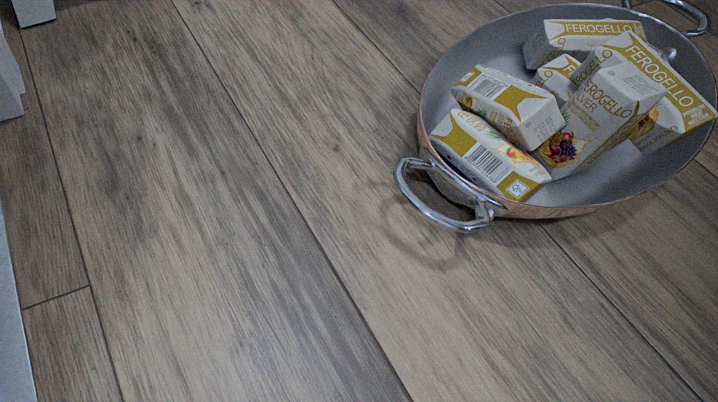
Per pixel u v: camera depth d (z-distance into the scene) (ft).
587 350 1.084
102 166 1.394
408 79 1.588
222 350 1.093
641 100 1.052
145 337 1.112
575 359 1.073
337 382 1.051
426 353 1.084
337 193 1.332
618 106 1.077
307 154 1.411
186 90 1.566
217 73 1.611
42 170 1.388
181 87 1.575
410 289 1.171
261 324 1.126
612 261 1.208
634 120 1.112
